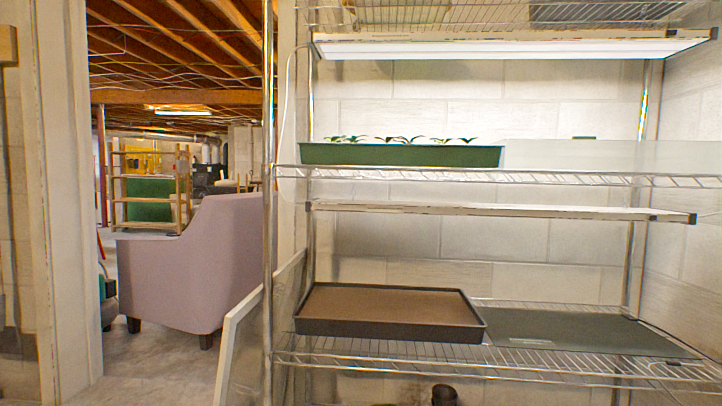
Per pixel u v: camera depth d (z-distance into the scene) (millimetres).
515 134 1124
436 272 1187
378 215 1187
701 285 921
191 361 1701
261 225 1988
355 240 1203
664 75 1068
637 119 1088
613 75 1082
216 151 9573
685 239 976
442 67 1123
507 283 1170
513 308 1054
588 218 831
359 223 1196
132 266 1848
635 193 1066
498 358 1194
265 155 724
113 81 5097
